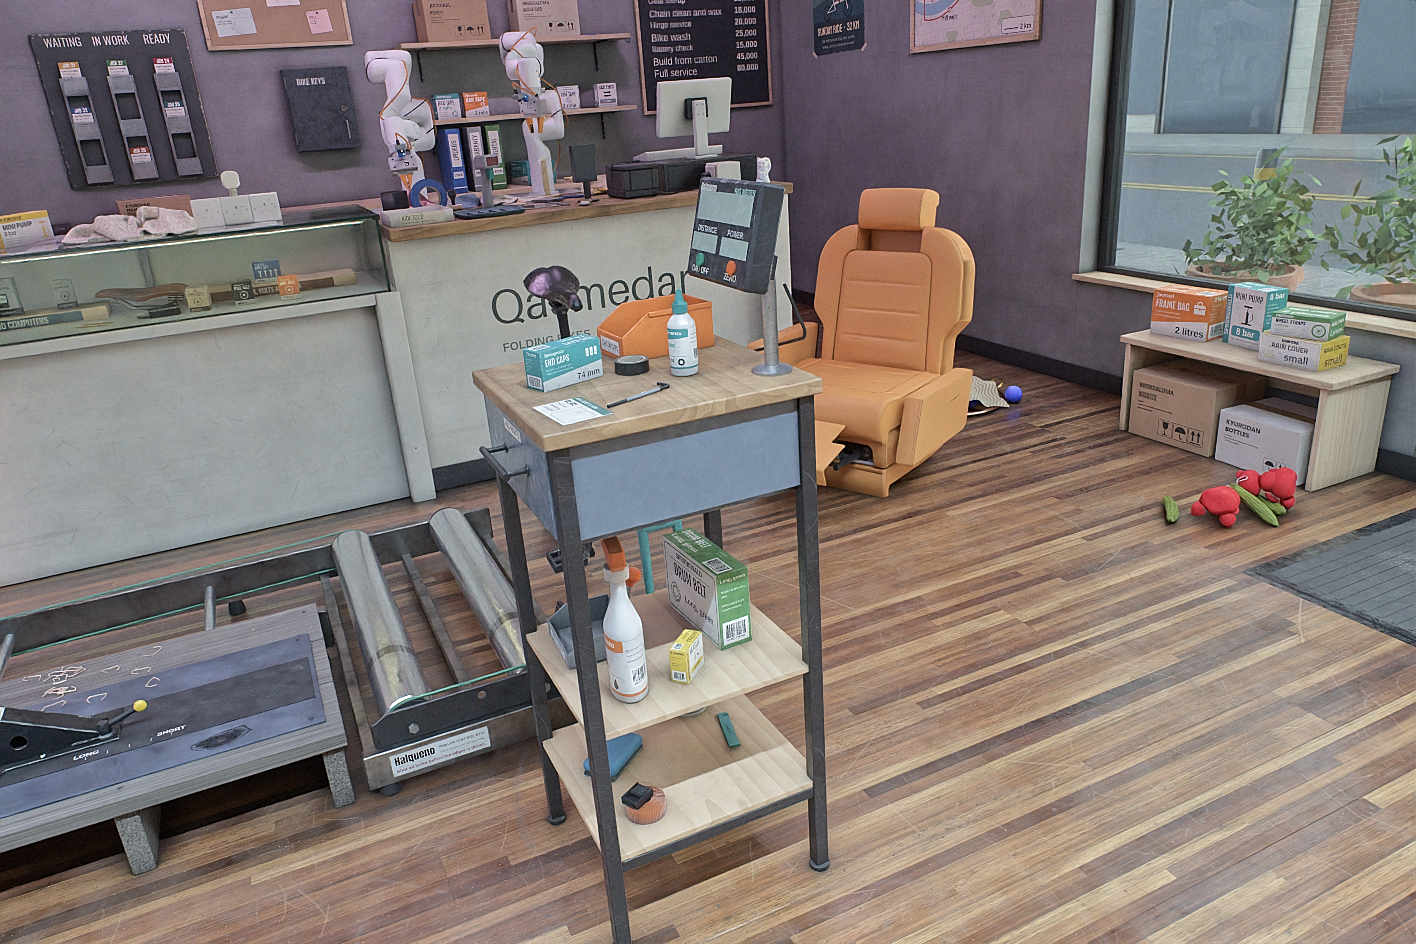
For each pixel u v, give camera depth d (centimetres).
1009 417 392.5
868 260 353.4
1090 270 416.9
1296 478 294.8
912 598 261.6
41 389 297.1
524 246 347.8
